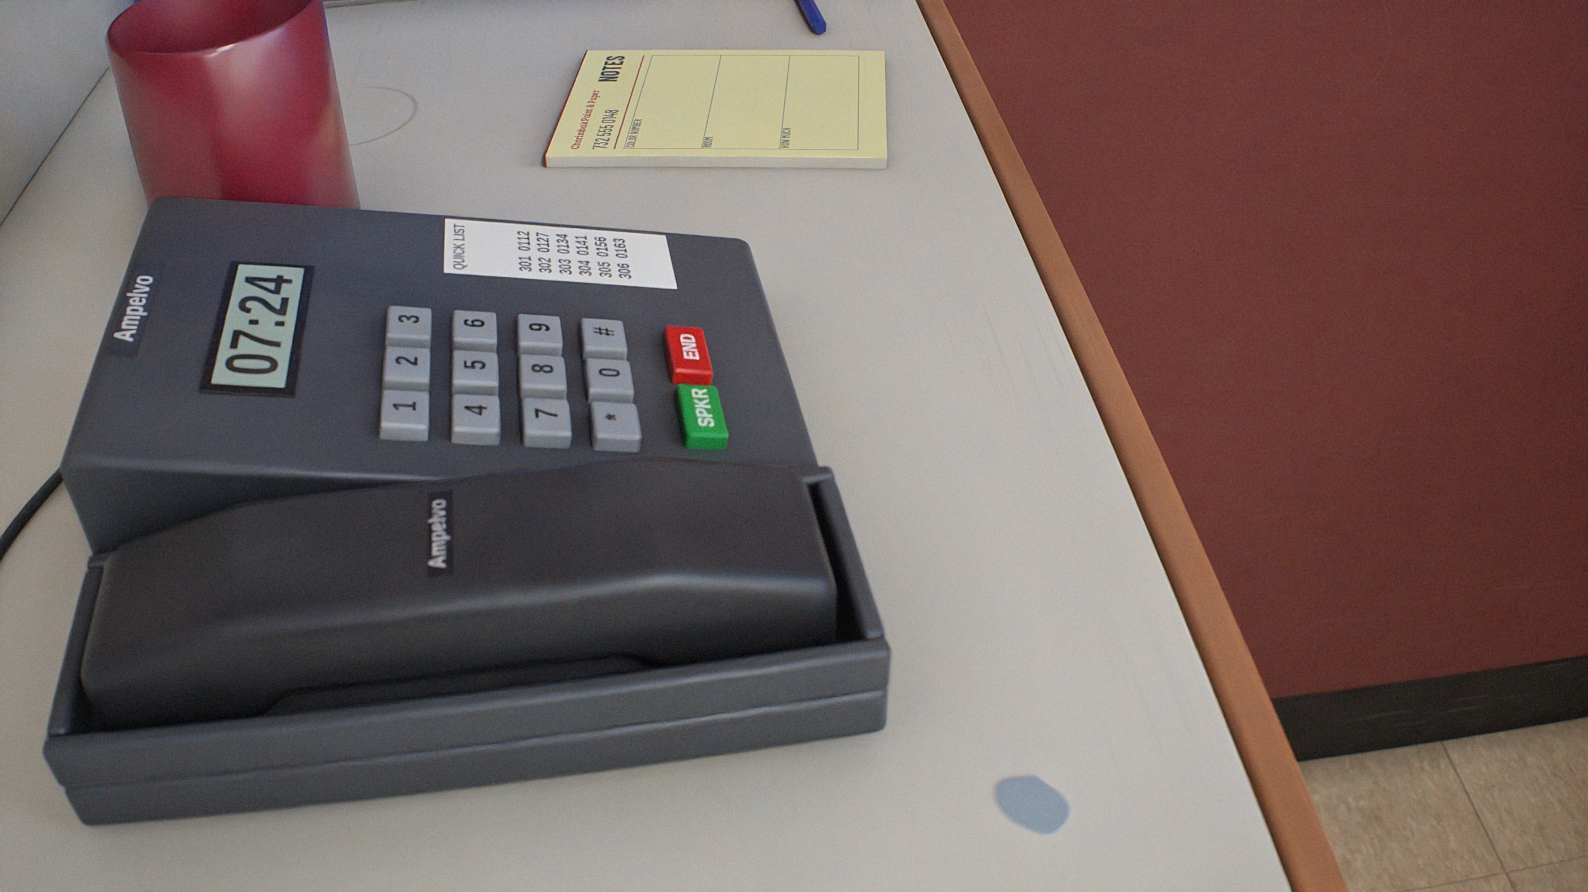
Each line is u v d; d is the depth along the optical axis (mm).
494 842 331
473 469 374
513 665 331
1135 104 981
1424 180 1036
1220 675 368
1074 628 383
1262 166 1018
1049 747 351
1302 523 1241
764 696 334
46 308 520
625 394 407
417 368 396
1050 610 389
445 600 318
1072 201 1024
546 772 337
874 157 585
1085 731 355
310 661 318
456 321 418
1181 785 340
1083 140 995
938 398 465
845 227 551
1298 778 340
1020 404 461
